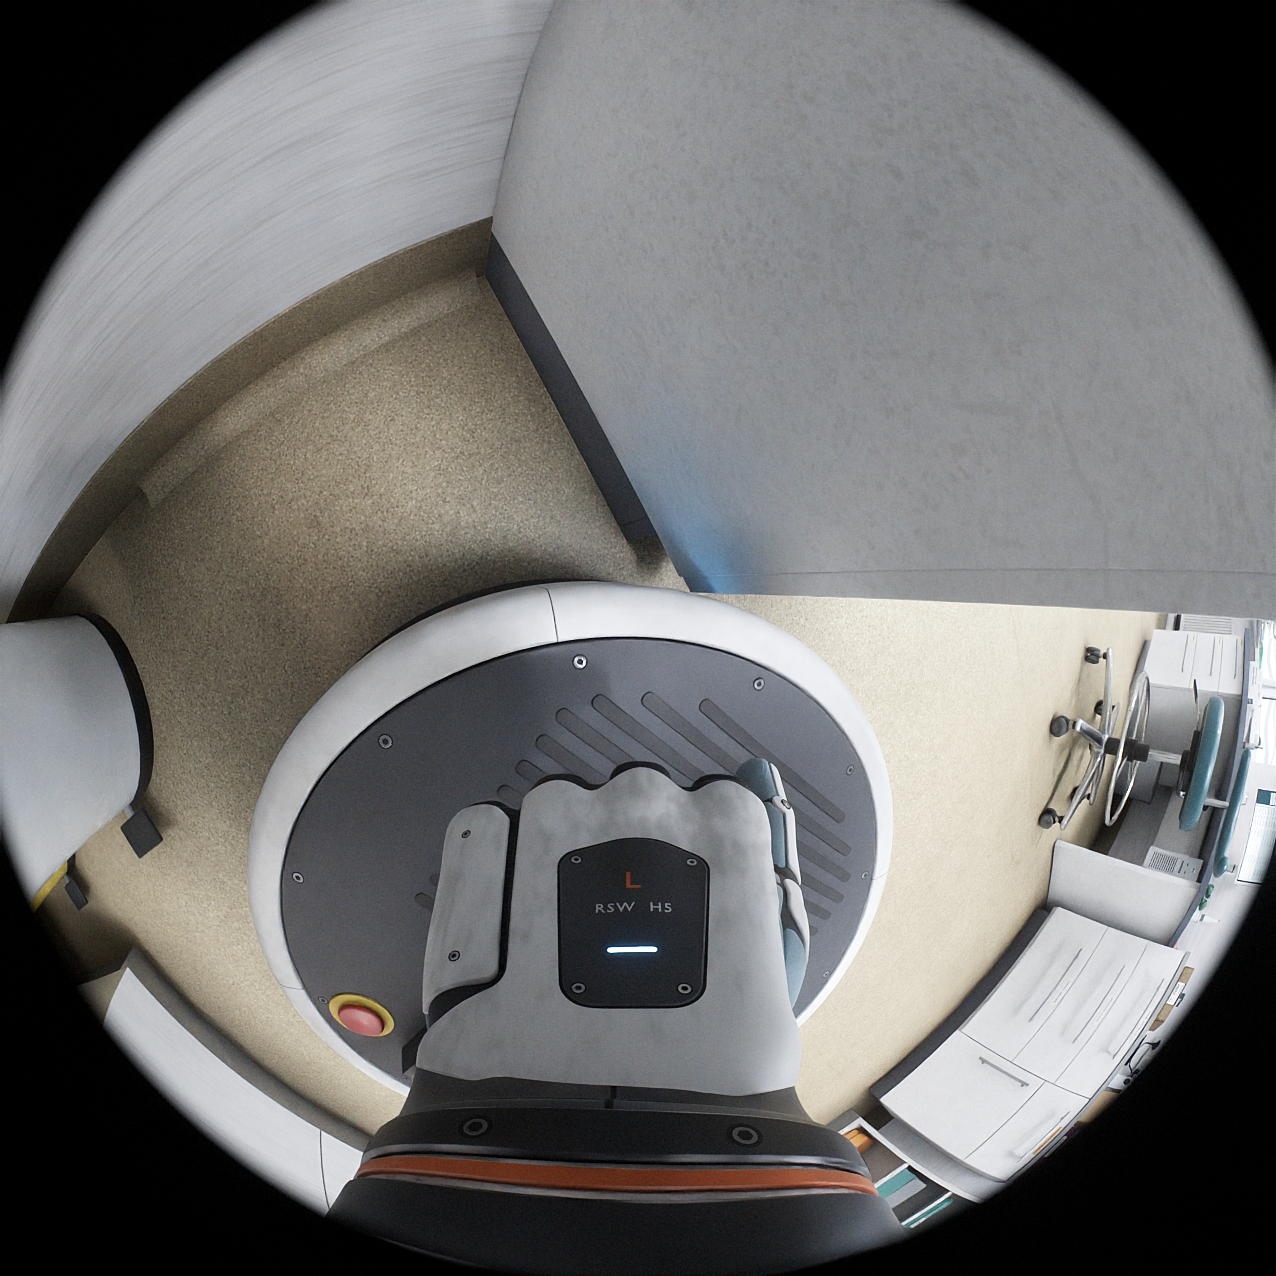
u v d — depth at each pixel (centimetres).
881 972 77.4
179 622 37.2
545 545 51.6
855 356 17.4
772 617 61.3
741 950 6.9
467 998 5.9
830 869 33.8
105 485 26.2
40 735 13.5
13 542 13.1
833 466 22.4
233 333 27.9
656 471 39.3
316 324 36.2
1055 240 7.1
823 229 14.5
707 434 30.3
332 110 13.0
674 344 27.6
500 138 25.5
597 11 10.7
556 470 51.6
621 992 6.0
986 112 5.4
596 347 36.0
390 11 6.3
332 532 43.9
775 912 8.0
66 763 17.0
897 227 11.8
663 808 10.7
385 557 46.0
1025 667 86.7
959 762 78.4
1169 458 7.3
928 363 14.6
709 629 29.1
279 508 41.5
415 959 23.6
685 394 29.8
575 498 52.4
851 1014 76.0
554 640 26.1
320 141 15.2
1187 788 52.3
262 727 41.4
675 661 28.6
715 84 12.0
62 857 12.5
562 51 14.9
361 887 22.6
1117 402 8.4
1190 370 5.1
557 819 10.2
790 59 8.7
